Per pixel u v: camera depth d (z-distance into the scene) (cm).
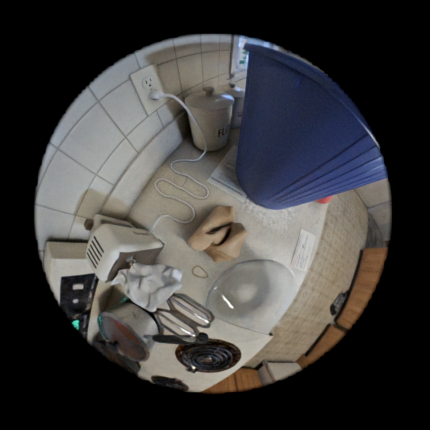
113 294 26.6
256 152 16.8
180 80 18.8
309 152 9.0
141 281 14.1
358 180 6.9
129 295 12.6
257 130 13.4
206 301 27.5
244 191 32.2
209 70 21.8
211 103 20.5
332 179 9.5
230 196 33.5
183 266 29.6
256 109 11.0
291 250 30.2
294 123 7.9
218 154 36.5
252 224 31.9
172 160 36.1
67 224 13.6
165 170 35.4
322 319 90.9
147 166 30.0
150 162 30.2
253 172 21.6
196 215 32.4
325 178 10.2
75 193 13.8
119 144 18.8
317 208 33.0
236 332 24.9
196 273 29.2
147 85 13.5
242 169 25.9
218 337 24.6
